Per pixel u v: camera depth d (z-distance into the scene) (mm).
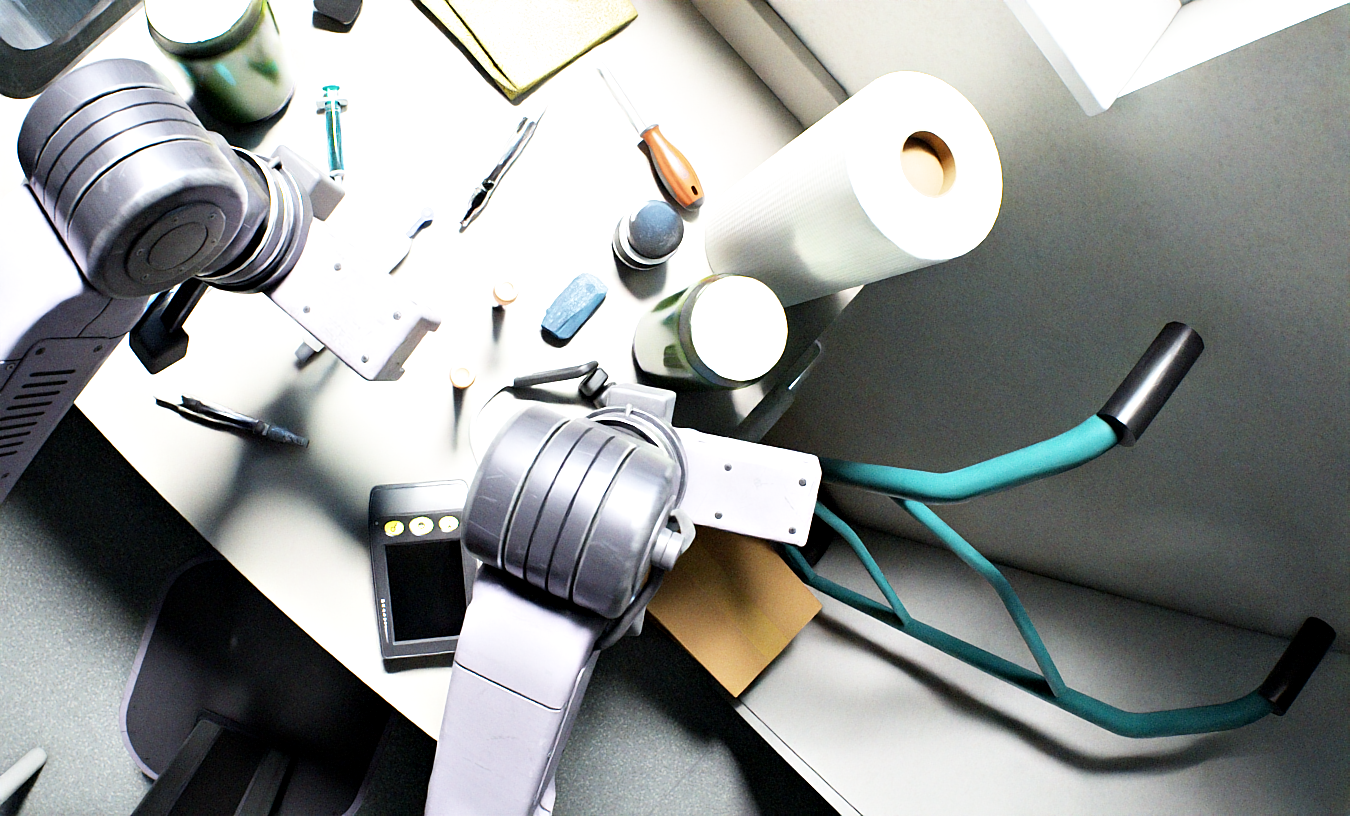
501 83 525
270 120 487
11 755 1120
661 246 521
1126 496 680
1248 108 317
